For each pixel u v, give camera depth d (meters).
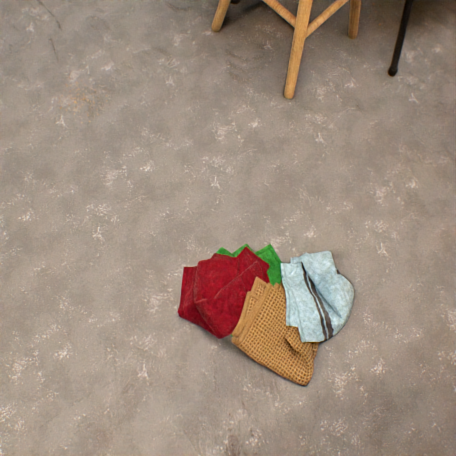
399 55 1.289
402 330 1.053
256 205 1.153
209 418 0.959
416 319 1.064
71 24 1.344
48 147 1.184
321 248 1.119
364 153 1.230
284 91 1.283
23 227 1.097
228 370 0.998
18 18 1.342
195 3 1.403
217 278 0.998
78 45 1.316
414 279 1.101
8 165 1.157
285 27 1.386
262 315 0.981
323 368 1.010
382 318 1.061
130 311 1.035
